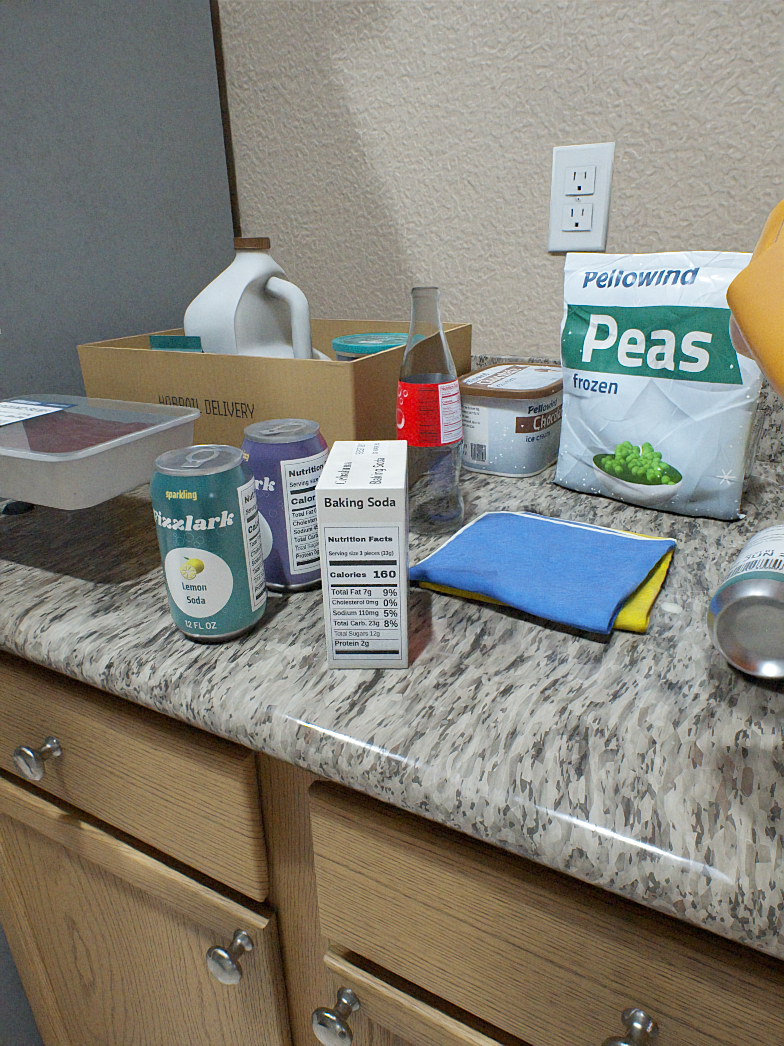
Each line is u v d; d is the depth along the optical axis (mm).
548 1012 370
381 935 419
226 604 436
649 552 516
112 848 555
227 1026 590
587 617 437
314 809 407
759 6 661
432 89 831
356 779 358
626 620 447
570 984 354
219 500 411
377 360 621
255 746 392
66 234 763
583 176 779
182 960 587
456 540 567
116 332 842
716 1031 319
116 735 488
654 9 701
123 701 492
